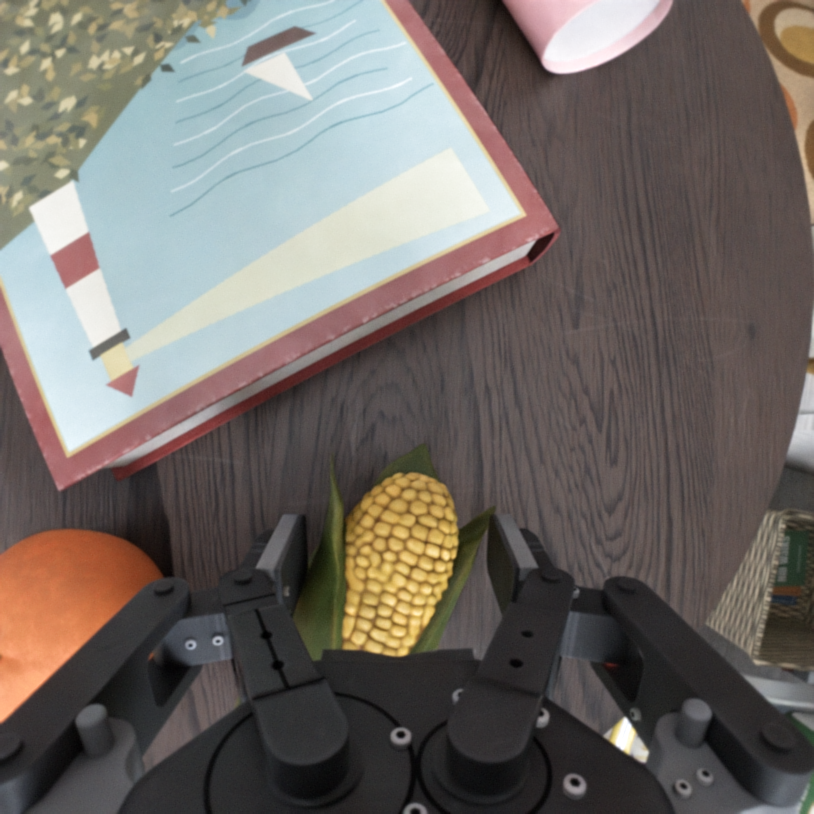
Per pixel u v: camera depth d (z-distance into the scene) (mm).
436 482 162
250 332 155
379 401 195
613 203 203
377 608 137
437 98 162
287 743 61
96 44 160
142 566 159
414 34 163
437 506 151
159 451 189
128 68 160
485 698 70
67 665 81
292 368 183
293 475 192
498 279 197
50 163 157
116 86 159
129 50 160
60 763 66
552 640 87
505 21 207
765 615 541
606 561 194
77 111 158
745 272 203
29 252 155
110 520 189
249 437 193
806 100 349
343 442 194
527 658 83
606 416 197
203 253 156
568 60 206
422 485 153
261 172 158
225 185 158
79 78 159
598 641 111
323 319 156
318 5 163
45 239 155
